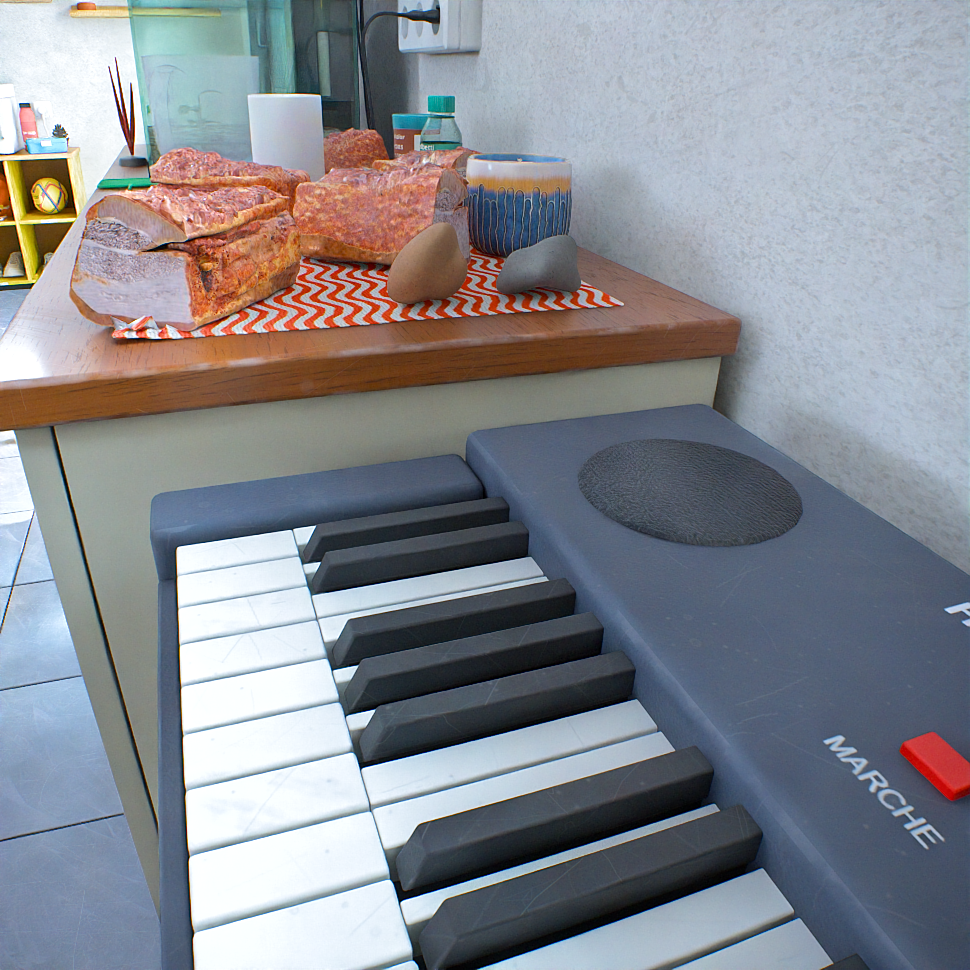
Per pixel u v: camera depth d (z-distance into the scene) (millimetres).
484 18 872
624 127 632
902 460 417
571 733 252
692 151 552
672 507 340
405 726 240
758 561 307
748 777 214
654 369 503
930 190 375
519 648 274
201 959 182
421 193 538
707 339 492
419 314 476
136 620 457
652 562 305
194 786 230
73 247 641
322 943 187
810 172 449
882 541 323
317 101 712
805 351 475
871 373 429
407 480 388
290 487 378
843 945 181
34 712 1264
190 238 415
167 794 247
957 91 352
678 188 575
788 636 266
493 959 193
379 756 242
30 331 434
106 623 451
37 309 474
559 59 719
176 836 233
